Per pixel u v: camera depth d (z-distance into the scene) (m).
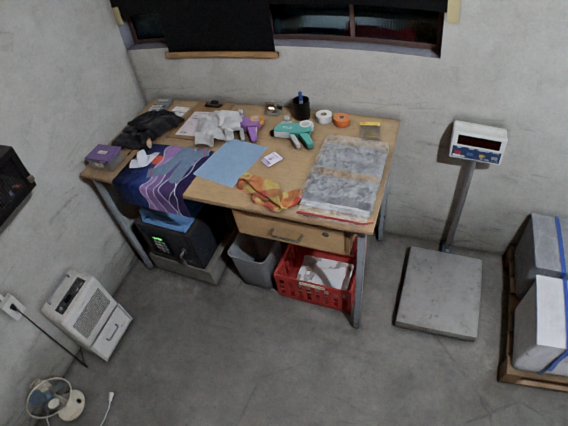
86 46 1.678
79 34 1.611
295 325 1.981
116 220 2.182
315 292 1.956
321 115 1.729
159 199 1.595
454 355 1.733
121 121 2.065
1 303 1.434
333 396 1.689
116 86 1.961
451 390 1.612
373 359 1.792
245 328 2.001
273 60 1.718
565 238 1.592
